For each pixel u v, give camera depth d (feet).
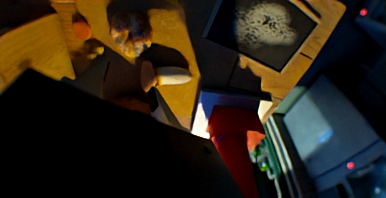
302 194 3.060
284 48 0.880
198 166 0.226
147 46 0.852
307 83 4.235
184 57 0.967
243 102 1.200
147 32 0.767
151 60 0.980
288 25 0.765
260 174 8.172
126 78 1.084
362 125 2.216
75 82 0.180
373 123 2.182
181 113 1.387
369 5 2.014
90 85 0.216
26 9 0.581
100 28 0.785
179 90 1.180
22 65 0.509
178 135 0.253
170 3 0.713
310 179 3.280
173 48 0.918
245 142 1.114
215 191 0.205
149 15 0.757
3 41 0.360
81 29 0.734
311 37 0.791
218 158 0.305
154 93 0.432
